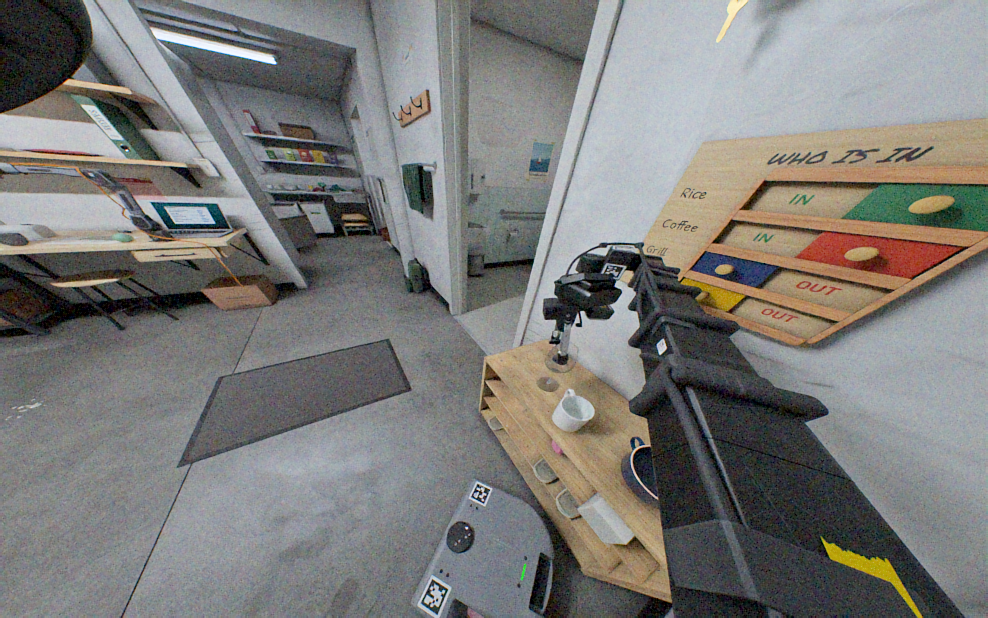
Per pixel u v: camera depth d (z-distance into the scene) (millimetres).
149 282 1780
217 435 996
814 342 338
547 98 2098
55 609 593
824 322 334
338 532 752
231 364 1364
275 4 1239
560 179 628
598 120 510
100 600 609
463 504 728
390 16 1189
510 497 751
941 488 302
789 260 333
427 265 2236
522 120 2131
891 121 255
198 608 607
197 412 1087
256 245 1910
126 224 1534
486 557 627
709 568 66
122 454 914
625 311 606
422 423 1104
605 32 437
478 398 1251
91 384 1188
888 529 68
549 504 819
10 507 759
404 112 1315
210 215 1582
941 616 54
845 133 276
